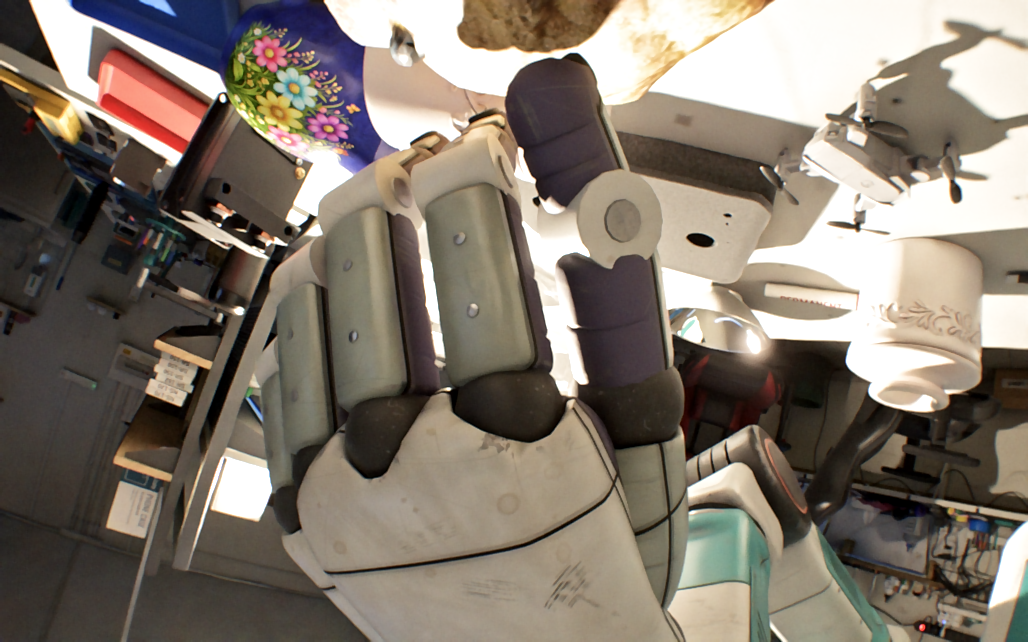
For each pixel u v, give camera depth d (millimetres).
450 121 225
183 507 1311
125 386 3250
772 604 364
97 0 331
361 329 85
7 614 1822
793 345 2805
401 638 88
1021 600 313
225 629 2888
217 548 3623
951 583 1796
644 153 330
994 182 225
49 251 2896
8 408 2740
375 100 233
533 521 72
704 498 290
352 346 85
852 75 214
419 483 75
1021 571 326
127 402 3258
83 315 3066
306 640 3229
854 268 381
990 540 1836
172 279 3440
